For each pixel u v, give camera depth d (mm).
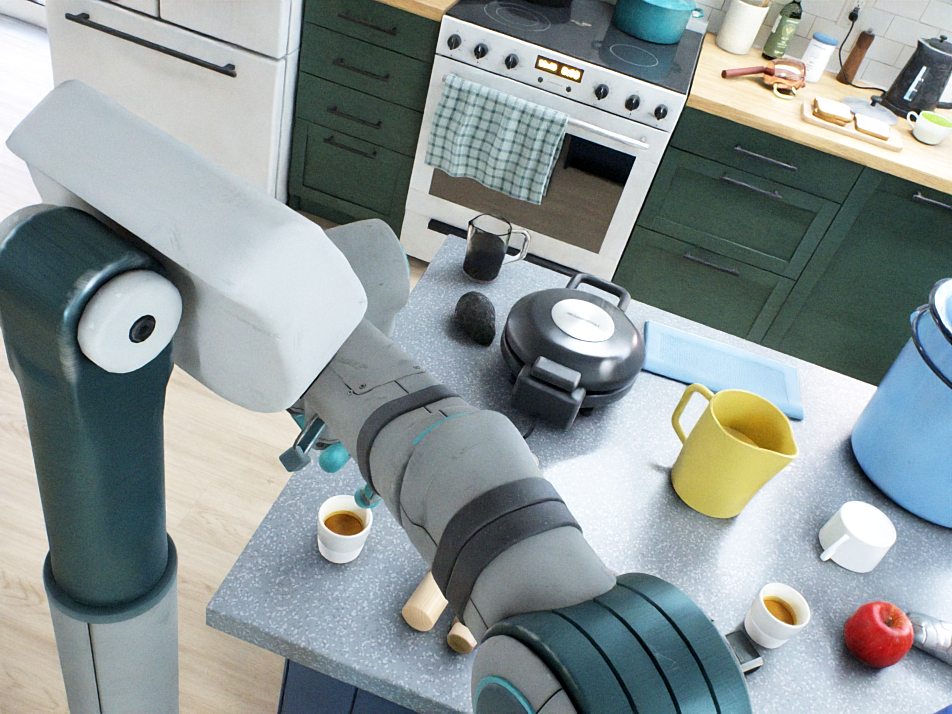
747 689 364
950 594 1213
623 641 351
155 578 349
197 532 2096
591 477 1230
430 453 431
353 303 275
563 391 1230
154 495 323
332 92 2824
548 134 2576
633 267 2888
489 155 2671
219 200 248
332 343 280
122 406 279
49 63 3652
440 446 430
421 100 2749
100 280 241
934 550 1272
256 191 252
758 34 2903
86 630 345
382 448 462
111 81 2892
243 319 261
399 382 503
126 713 396
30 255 244
